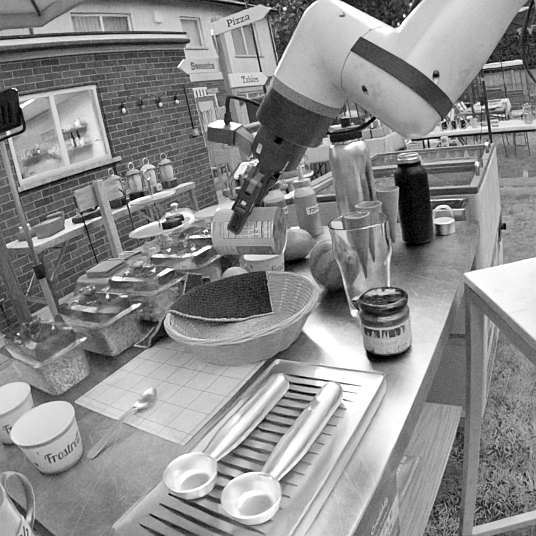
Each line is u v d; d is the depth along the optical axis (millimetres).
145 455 464
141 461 455
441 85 420
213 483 361
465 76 421
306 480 361
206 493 357
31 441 477
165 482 358
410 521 839
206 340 567
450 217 1063
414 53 414
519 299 563
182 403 552
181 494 348
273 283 762
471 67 416
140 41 4587
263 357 607
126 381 631
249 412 434
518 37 13725
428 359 530
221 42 2571
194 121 5621
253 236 660
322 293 796
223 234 676
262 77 2930
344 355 585
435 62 409
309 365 539
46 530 375
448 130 4194
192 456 392
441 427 1092
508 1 384
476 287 638
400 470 948
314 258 762
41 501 407
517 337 519
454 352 1336
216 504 352
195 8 11224
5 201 3509
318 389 488
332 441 402
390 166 1696
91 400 595
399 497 892
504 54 14604
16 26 1915
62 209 4029
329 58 482
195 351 613
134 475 434
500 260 1824
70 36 3906
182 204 5462
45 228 2208
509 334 543
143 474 434
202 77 11590
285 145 581
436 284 726
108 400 587
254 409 439
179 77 5357
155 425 515
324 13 482
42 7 1953
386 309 530
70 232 2214
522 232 3099
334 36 470
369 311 542
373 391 461
